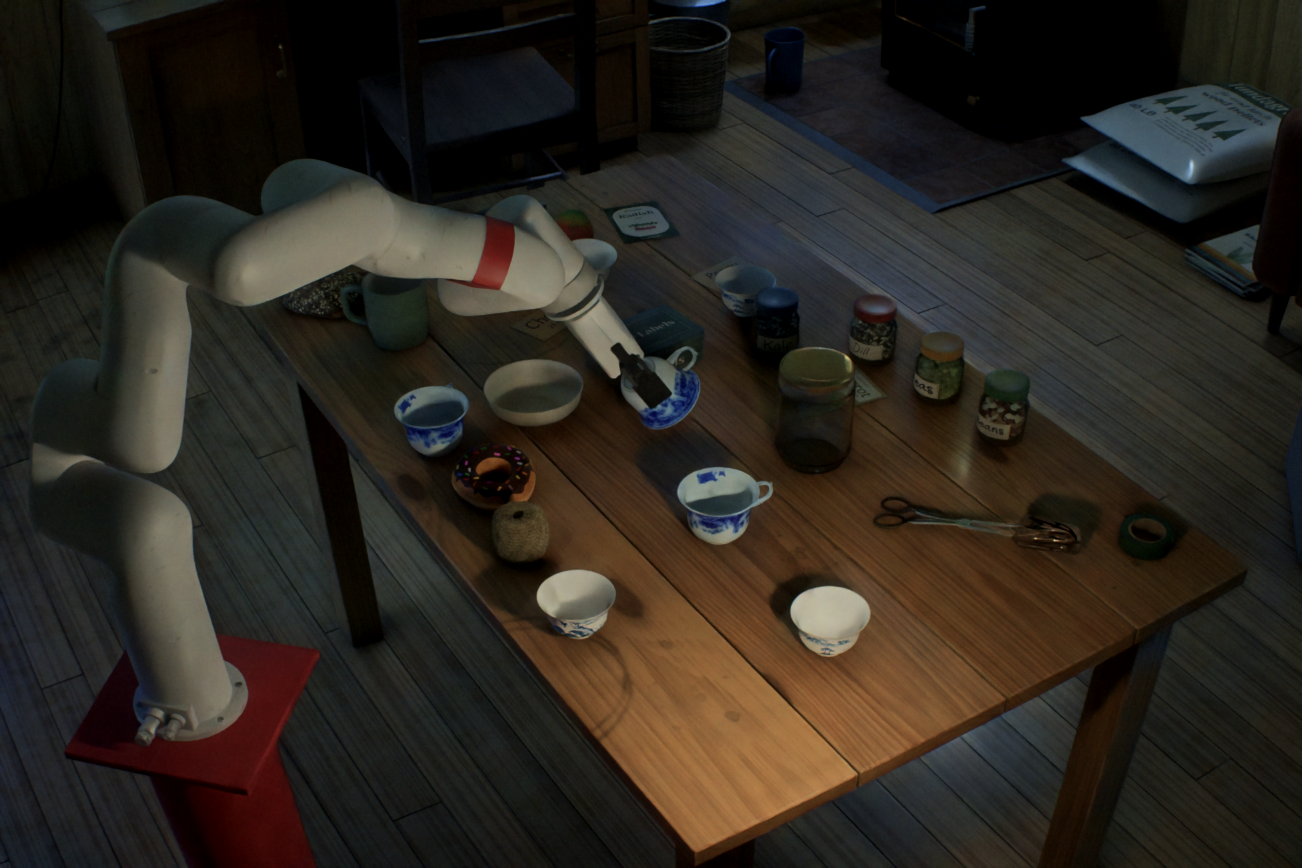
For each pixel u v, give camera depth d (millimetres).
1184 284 3585
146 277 1397
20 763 2459
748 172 4051
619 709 1583
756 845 2323
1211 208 3751
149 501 1447
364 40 4219
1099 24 4064
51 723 2534
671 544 1785
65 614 2756
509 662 2651
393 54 4292
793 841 2327
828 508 1829
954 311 3499
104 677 2626
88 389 1425
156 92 3344
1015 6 3901
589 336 1771
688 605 1704
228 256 1342
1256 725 2467
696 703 1587
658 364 1866
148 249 1407
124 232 1408
